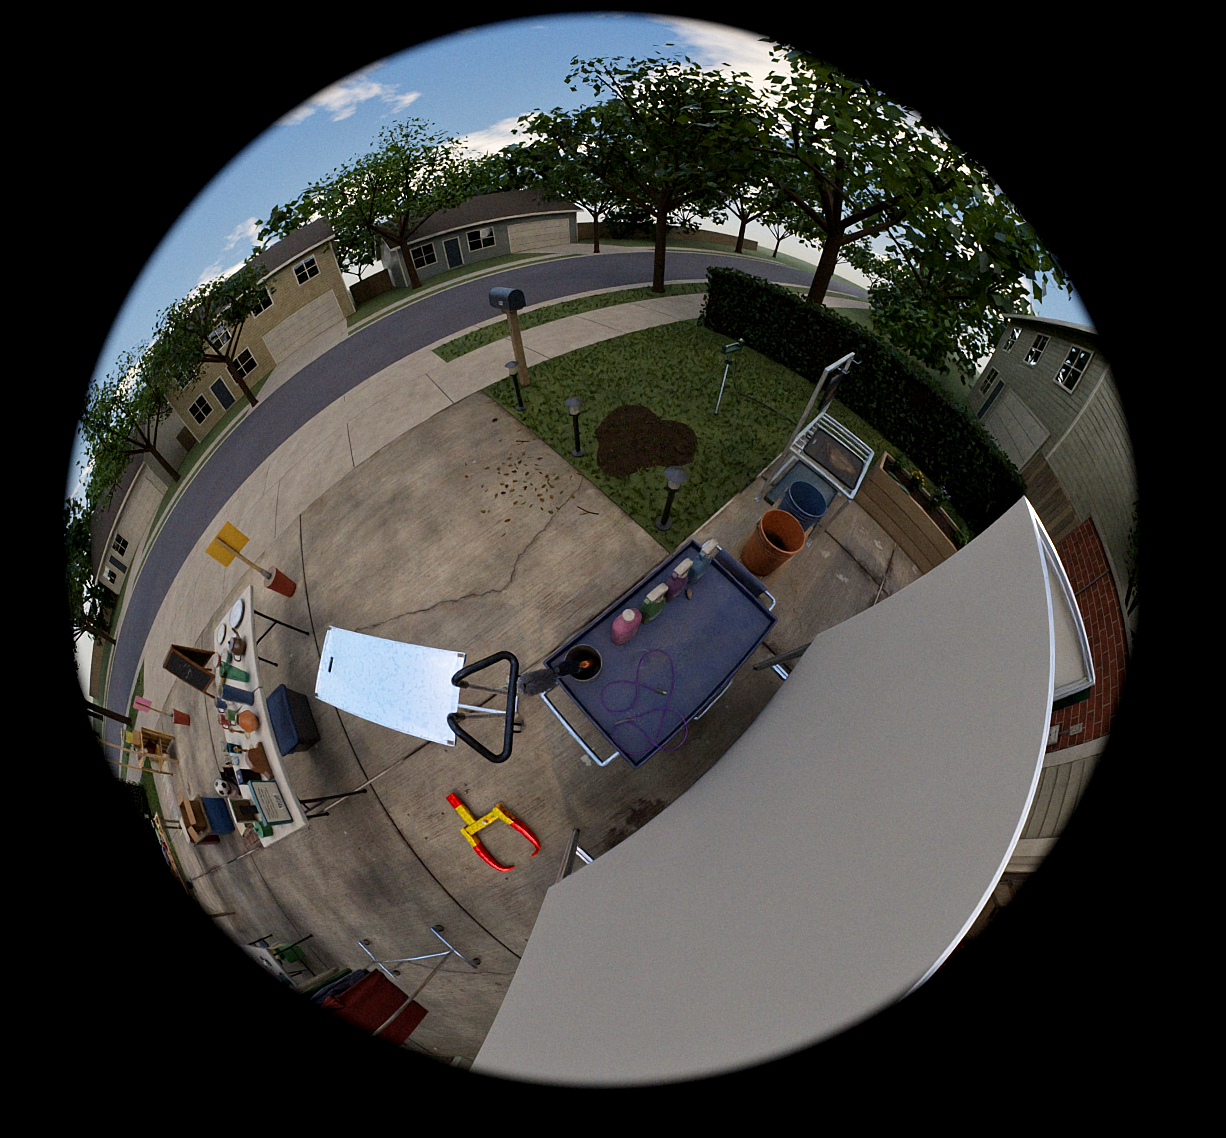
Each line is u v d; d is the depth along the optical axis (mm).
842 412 3279
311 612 1926
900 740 305
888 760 296
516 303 2328
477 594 2049
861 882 128
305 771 1224
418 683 913
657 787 1428
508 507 2418
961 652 285
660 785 1433
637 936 272
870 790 277
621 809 1363
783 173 1328
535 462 2665
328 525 2399
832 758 449
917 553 2014
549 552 2209
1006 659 159
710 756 1505
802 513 1660
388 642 983
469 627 1929
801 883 208
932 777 177
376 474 2713
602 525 2317
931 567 1904
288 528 2412
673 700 931
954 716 215
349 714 1547
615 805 1377
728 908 249
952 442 2145
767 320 3536
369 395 3721
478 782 1423
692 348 3879
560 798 1399
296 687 1575
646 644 1031
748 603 1093
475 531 2309
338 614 1935
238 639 974
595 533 2283
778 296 3084
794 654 1319
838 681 700
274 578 1739
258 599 1948
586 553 2201
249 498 2792
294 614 1903
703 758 1503
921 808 152
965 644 284
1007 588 218
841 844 225
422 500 2491
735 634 1036
